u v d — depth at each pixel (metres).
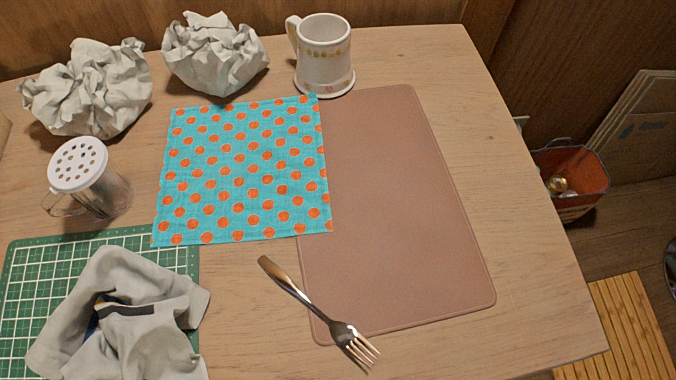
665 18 0.757
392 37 0.662
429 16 0.713
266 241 0.462
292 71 0.610
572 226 1.322
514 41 0.798
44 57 0.625
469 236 0.469
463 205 0.494
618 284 1.192
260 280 0.438
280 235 0.465
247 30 0.522
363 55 0.634
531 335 0.411
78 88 0.483
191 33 0.505
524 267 0.453
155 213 0.475
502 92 0.959
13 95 0.585
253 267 0.445
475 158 0.533
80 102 0.462
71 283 0.423
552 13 0.732
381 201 0.491
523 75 0.907
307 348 0.402
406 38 0.662
